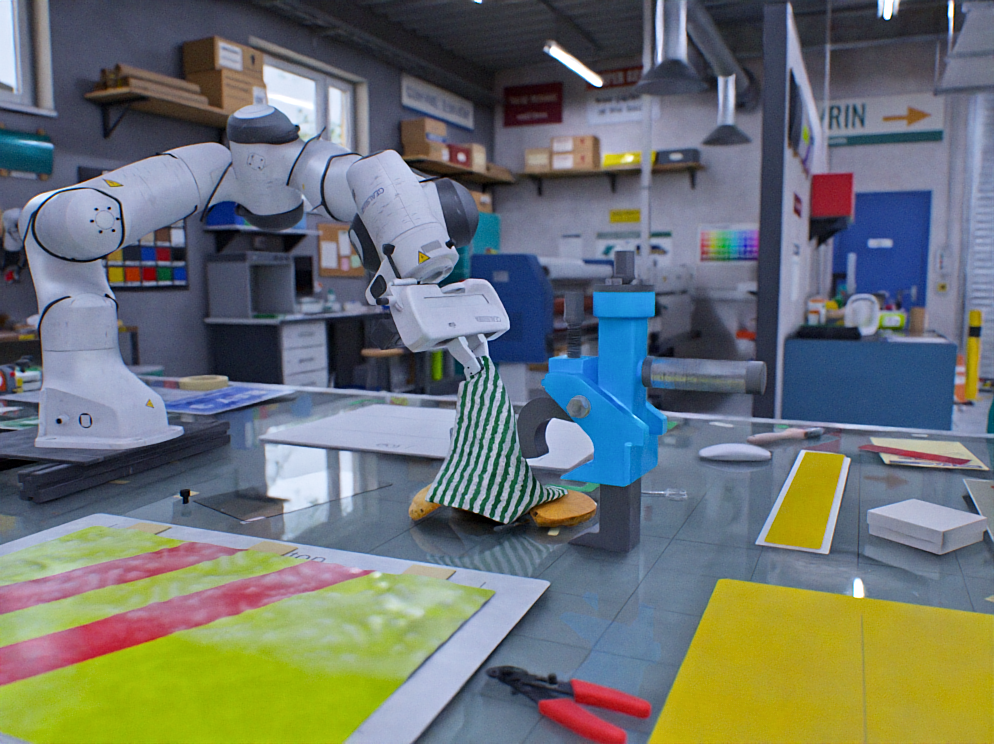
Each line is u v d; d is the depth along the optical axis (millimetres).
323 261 6940
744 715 517
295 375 5654
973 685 548
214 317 5683
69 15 4600
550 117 9585
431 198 1082
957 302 8009
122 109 4983
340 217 1258
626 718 541
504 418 946
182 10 5371
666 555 860
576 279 5499
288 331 5560
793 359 4324
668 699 539
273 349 5542
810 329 4717
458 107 9043
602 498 843
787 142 4035
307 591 727
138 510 1030
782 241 4016
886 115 8060
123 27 4948
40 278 1182
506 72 9769
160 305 5354
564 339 5305
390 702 538
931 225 8025
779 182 3867
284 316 5577
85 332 1178
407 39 8009
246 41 5948
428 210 1003
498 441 932
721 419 1615
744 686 554
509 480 914
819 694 542
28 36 4536
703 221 8991
